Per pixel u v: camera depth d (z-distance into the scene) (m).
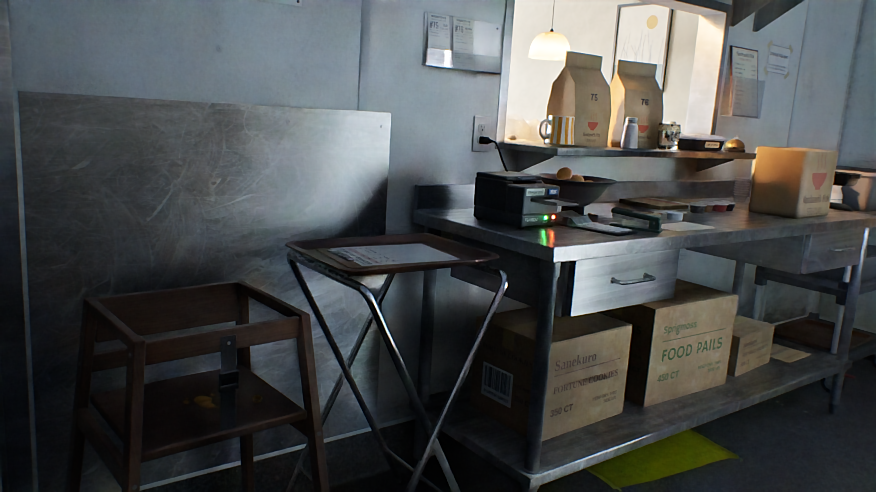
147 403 1.516
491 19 2.211
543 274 1.741
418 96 2.100
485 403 2.176
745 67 3.071
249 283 1.882
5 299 1.538
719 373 2.543
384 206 2.096
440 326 2.322
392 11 1.993
